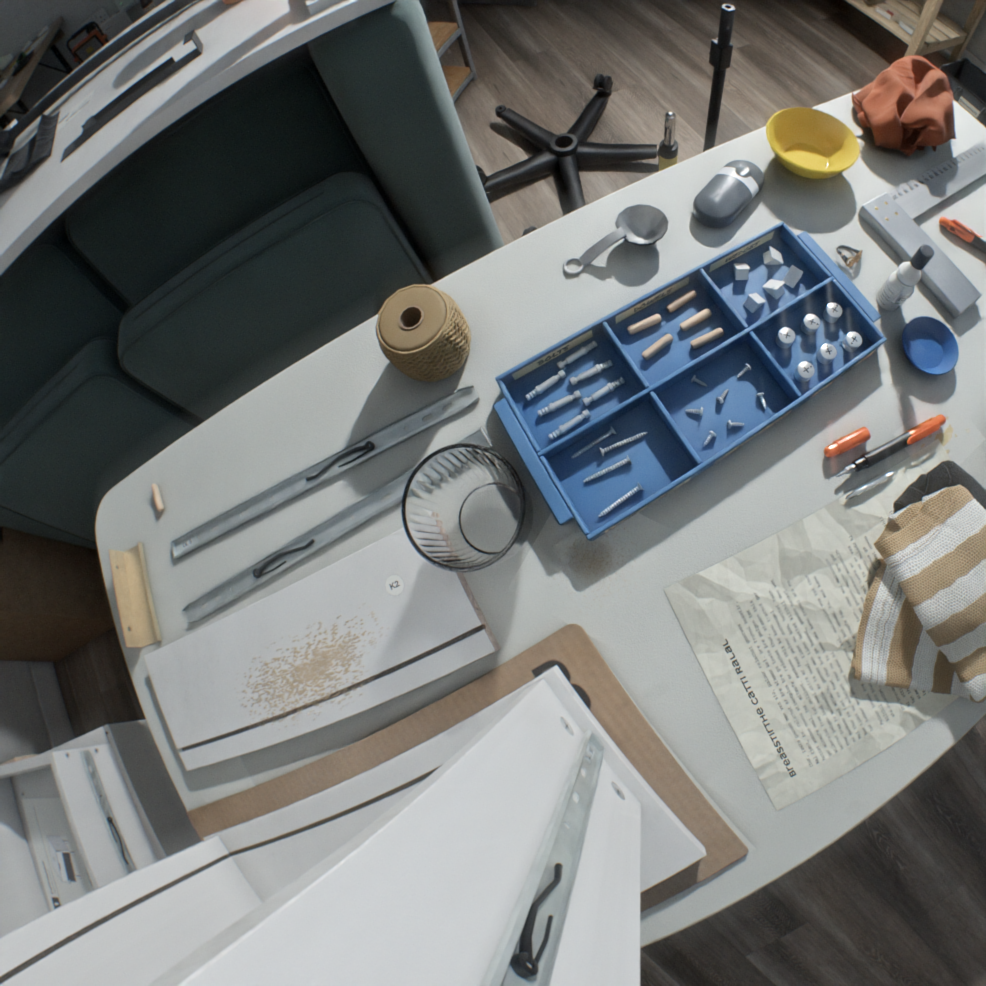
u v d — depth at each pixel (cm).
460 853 10.5
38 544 69.1
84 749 30.2
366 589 34.0
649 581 36.7
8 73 90.6
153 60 46.5
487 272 47.8
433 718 31.0
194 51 45.5
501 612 35.3
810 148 55.1
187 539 35.2
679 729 31.9
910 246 48.7
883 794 29.0
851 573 36.9
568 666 33.3
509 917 9.3
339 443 40.3
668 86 168.4
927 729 31.2
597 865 16.2
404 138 68.3
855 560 37.3
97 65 46.6
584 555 37.3
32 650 63.1
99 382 56.7
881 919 65.6
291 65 63.0
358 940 5.0
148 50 48.3
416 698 31.9
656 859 25.6
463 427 41.4
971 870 69.2
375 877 7.2
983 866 69.2
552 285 47.3
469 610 33.9
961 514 34.4
